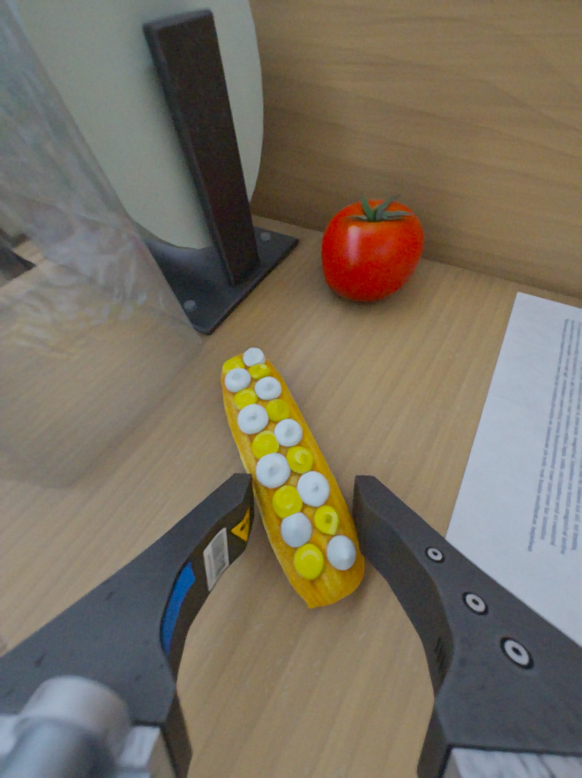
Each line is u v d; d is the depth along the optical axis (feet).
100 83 0.335
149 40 0.336
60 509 0.447
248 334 0.619
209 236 0.589
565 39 0.376
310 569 0.304
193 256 0.767
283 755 0.291
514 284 0.637
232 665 0.332
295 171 0.723
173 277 0.723
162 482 0.457
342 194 0.704
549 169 0.479
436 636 0.208
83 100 0.329
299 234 0.819
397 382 0.523
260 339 0.609
